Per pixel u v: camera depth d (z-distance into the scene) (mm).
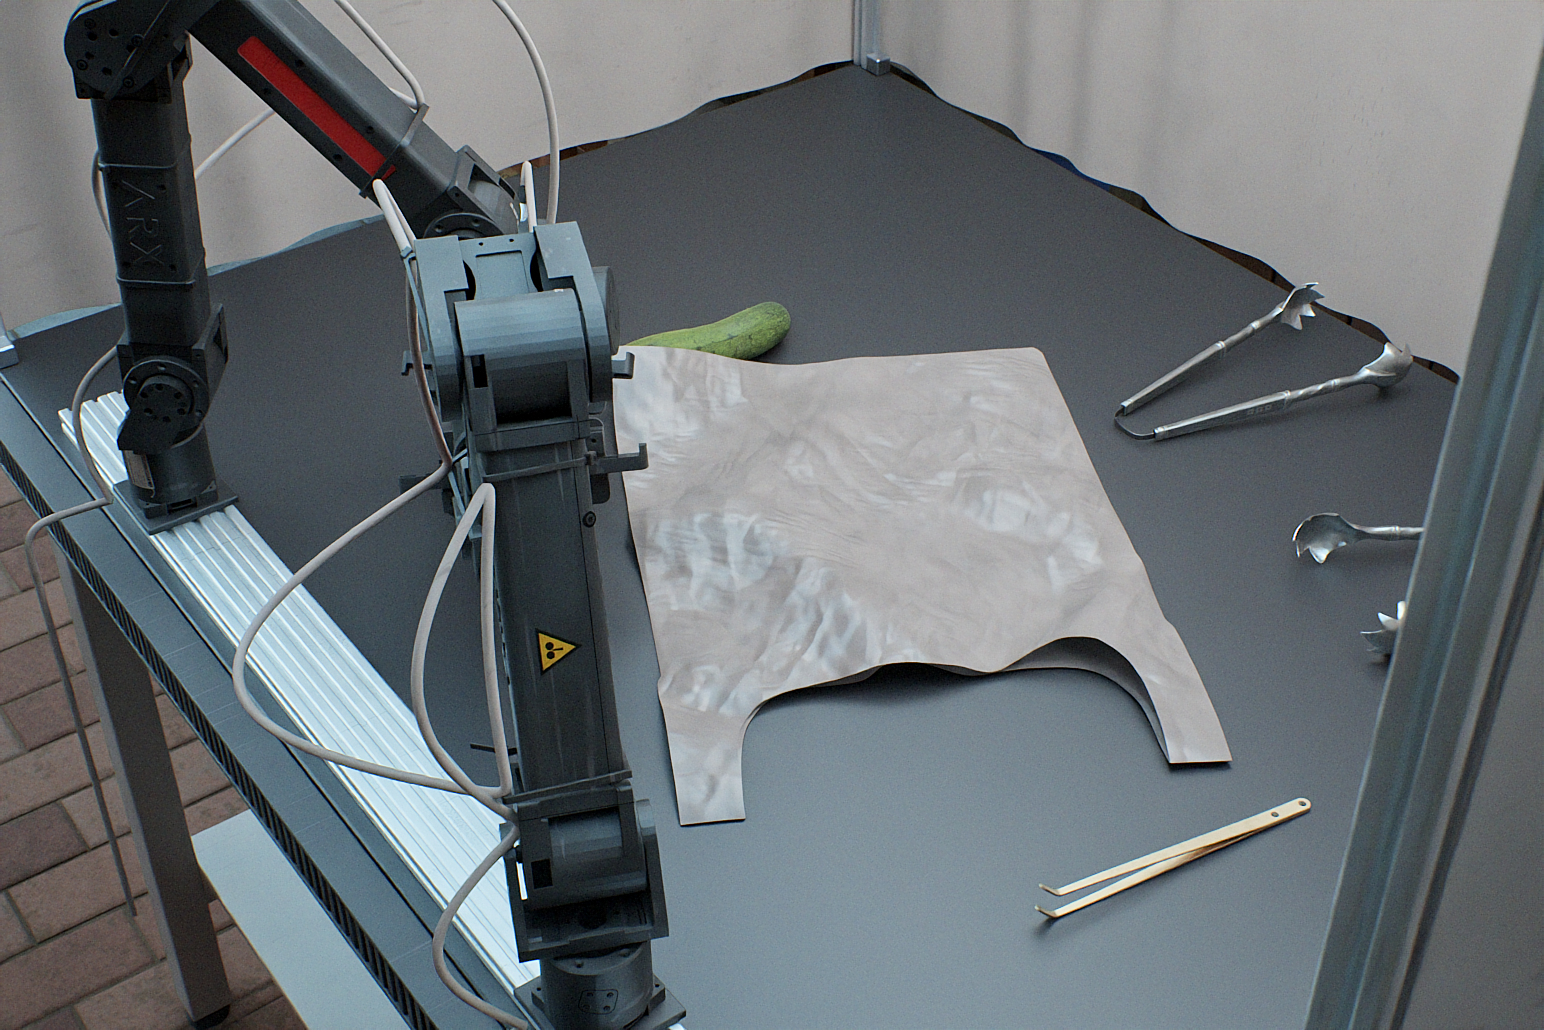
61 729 2560
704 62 2034
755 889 1214
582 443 996
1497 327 387
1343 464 1558
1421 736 451
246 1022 2192
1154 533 1490
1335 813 1263
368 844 1245
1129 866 1206
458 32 1837
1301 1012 1139
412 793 1251
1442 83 1562
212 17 1242
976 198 1899
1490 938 491
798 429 1570
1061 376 1657
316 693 1324
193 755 2522
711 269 1796
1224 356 1680
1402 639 439
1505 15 1496
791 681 1348
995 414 1603
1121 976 1160
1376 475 1546
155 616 1423
